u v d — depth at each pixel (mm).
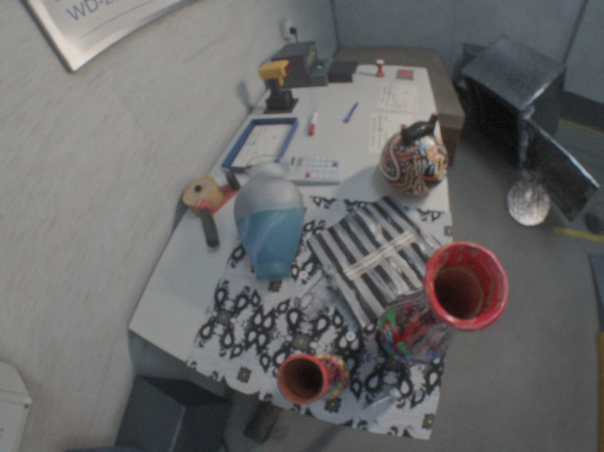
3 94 192
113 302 487
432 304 167
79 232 396
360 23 1832
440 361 355
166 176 614
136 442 425
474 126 1733
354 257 501
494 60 1045
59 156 329
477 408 780
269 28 934
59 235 352
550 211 1176
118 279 501
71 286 381
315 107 851
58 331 342
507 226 1222
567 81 1276
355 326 428
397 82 862
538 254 1070
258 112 916
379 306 426
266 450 889
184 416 470
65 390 332
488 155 1545
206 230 572
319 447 863
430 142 455
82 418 355
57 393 311
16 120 228
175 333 489
